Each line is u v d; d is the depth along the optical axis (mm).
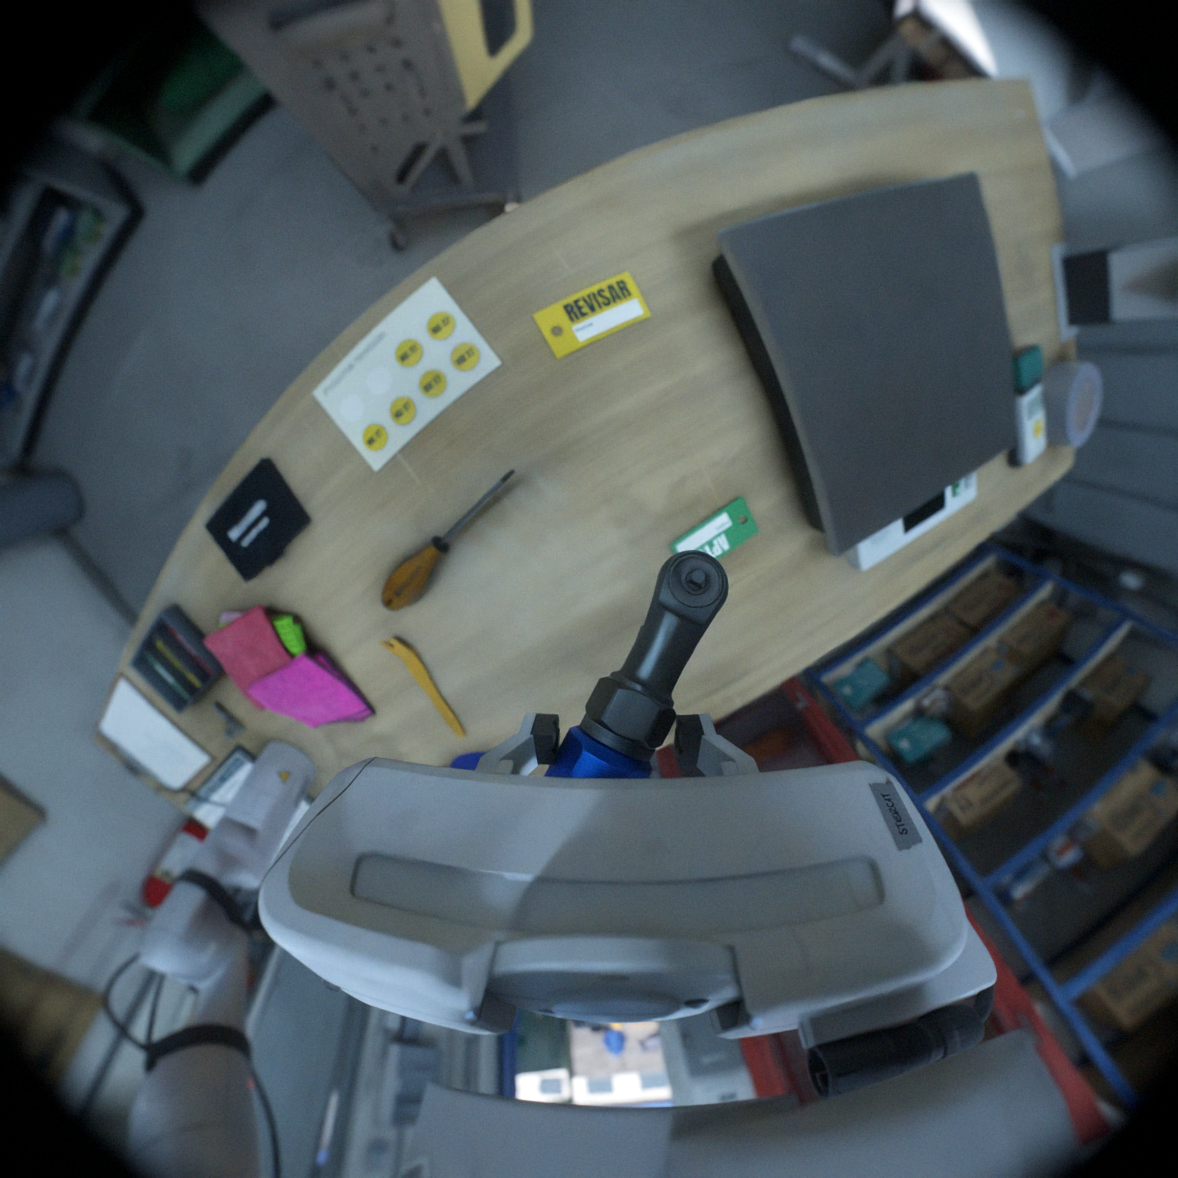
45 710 610
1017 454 329
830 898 68
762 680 469
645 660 159
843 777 103
